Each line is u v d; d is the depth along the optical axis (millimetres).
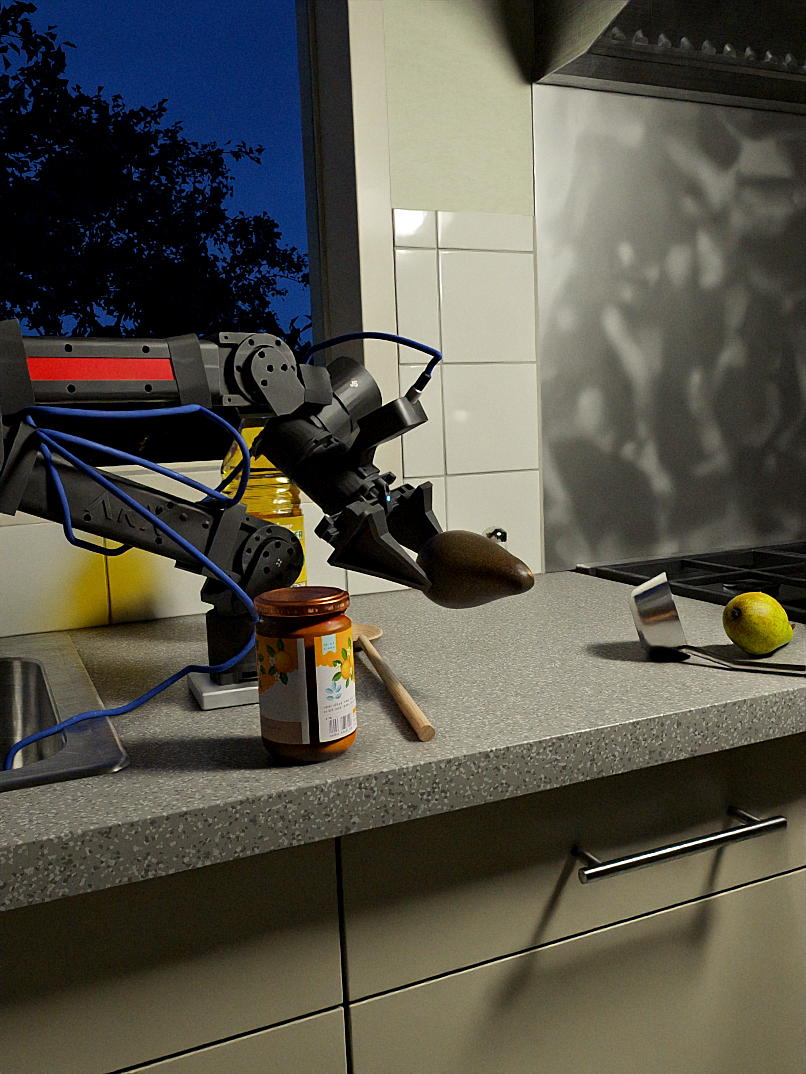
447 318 1317
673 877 816
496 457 1367
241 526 821
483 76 1314
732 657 904
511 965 757
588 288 1409
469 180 1320
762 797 850
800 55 1479
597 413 1435
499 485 1374
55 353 720
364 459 836
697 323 1495
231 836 612
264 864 665
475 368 1341
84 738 737
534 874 758
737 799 838
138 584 1180
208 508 804
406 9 1261
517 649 969
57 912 611
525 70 1339
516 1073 768
